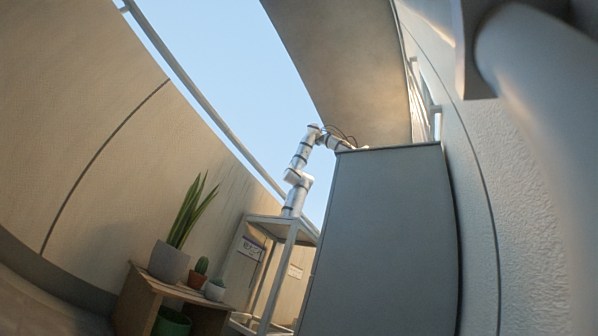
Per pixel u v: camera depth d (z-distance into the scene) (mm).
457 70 130
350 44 1723
